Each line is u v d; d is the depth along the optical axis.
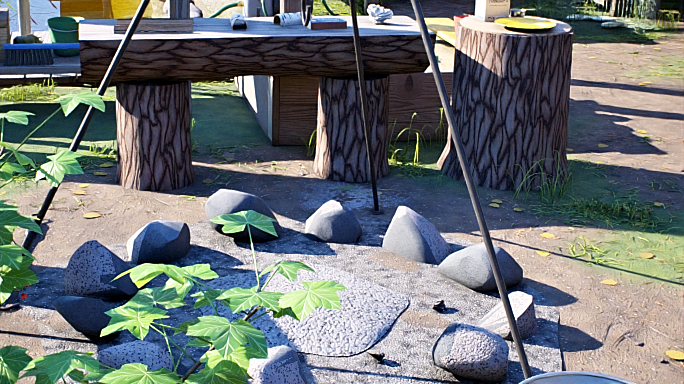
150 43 2.926
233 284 2.451
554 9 6.233
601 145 3.715
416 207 3.050
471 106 3.226
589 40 5.610
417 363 2.160
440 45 4.246
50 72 3.720
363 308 2.341
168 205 3.010
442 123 3.699
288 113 3.556
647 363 2.198
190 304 2.389
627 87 4.585
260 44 3.013
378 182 3.260
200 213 2.950
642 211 3.072
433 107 3.671
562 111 3.246
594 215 3.027
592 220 2.992
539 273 2.616
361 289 2.435
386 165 3.329
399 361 2.166
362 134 3.220
